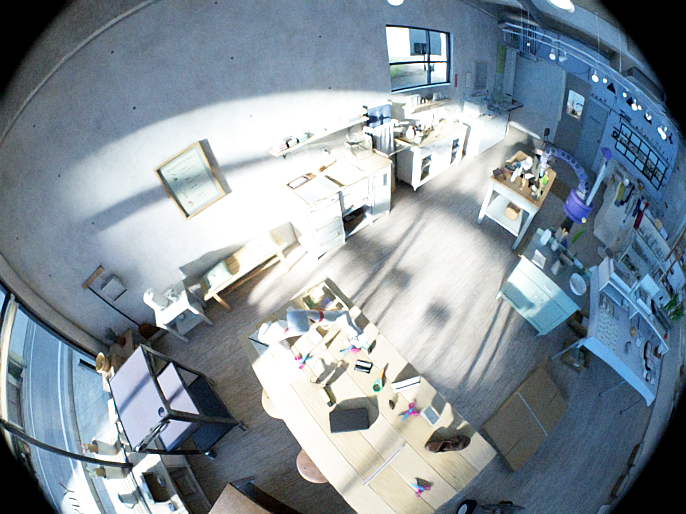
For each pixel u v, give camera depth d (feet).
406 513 2.439
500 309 6.922
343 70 6.385
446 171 12.139
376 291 8.274
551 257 4.960
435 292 7.846
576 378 4.441
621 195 4.496
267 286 9.126
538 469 3.124
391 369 4.387
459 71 9.127
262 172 7.358
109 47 1.812
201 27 3.140
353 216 10.228
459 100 10.750
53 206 2.964
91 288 5.086
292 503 4.239
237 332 8.054
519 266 5.529
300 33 4.724
